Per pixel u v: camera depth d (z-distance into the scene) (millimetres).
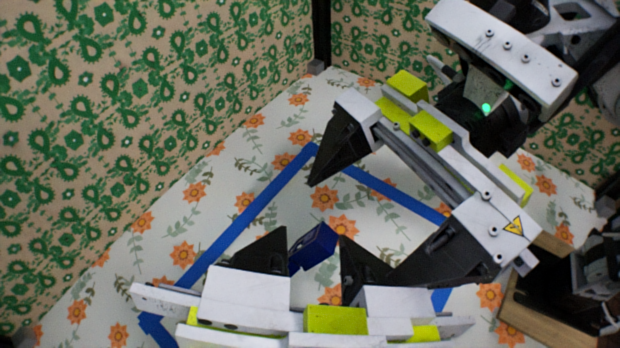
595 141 452
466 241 134
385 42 688
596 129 437
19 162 305
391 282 155
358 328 112
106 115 408
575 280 318
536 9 126
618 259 242
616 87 118
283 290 133
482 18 124
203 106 586
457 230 139
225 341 105
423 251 149
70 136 366
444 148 166
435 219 520
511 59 113
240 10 532
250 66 643
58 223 398
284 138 681
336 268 479
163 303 123
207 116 610
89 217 454
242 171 627
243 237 528
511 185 134
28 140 307
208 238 529
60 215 397
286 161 636
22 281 359
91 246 479
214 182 613
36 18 248
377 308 135
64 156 369
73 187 403
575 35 114
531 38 133
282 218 549
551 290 363
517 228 120
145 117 477
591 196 504
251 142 680
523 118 165
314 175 231
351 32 732
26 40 250
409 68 696
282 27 660
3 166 284
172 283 473
